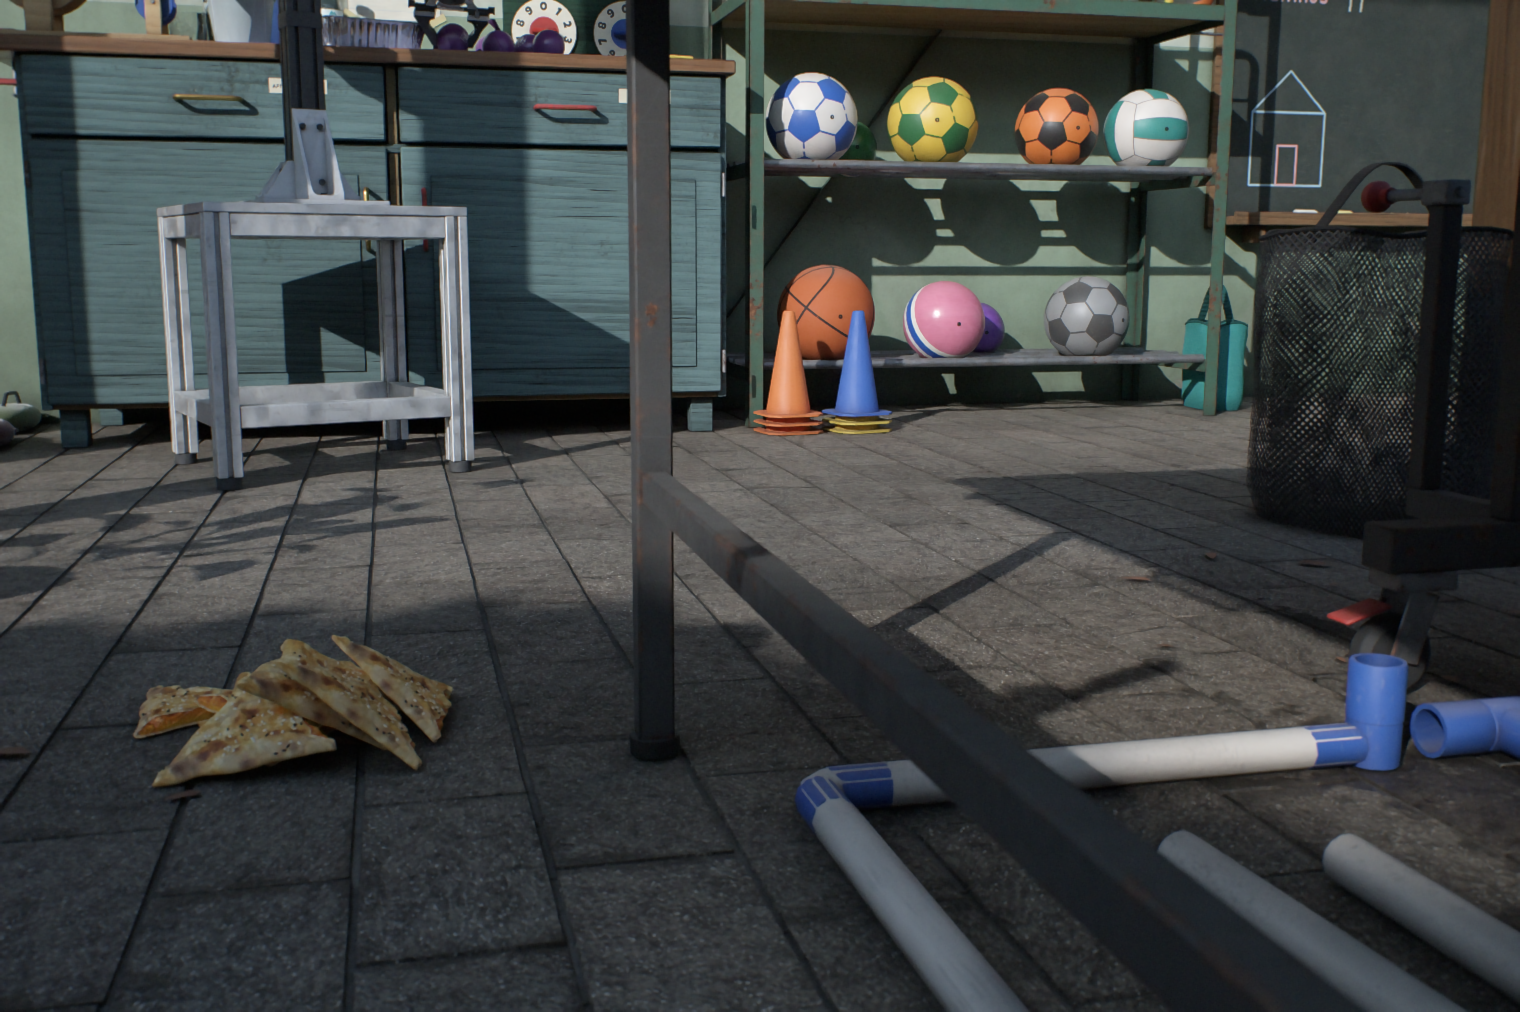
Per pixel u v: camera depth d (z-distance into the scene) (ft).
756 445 9.975
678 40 11.835
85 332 9.474
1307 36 13.146
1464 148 13.722
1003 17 11.676
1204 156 13.126
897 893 2.703
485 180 9.930
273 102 9.539
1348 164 13.453
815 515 7.268
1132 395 13.268
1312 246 6.704
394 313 9.566
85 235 9.382
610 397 10.466
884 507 7.509
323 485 8.173
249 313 9.699
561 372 10.277
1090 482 8.374
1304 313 6.756
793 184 12.255
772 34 12.012
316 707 3.653
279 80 9.526
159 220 8.789
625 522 7.062
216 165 9.517
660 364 3.549
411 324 9.977
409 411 8.468
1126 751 3.494
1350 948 2.481
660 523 3.613
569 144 10.048
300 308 9.772
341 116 9.654
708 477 8.523
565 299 10.190
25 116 9.210
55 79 9.208
